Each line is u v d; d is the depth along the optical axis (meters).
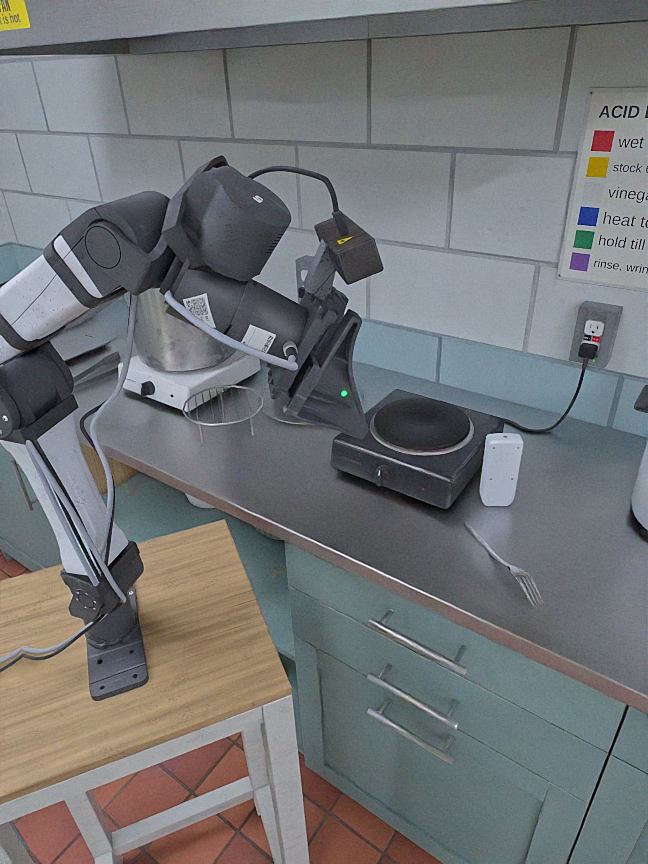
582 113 1.043
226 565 0.918
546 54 1.035
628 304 1.139
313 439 1.252
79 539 0.649
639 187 1.038
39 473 0.606
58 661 0.778
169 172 1.687
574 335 1.179
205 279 0.454
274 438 1.261
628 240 1.085
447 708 1.011
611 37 0.973
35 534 1.888
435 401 1.199
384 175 1.312
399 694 1.001
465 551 0.951
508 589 0.879
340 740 1.308
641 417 1.221
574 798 0.924
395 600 0.962
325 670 1.194
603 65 0.995
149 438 1.278
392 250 1.384
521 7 1.016
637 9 0.929
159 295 1.263
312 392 0.500
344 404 0.520
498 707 0.932
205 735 0.719
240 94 1.434
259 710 0.736
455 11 1.077
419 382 1.458
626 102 0.995
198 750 1.604
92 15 0.865
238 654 0.778
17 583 0.901
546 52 1.034
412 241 1.344
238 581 0.888
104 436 1.292
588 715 0.827
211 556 0.936
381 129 1.269
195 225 0.435
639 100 0.983
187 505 1.749
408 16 1.126
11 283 0.522
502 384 1.374
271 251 0.441
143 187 1.777
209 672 0.756
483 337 1.348
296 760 0.817
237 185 0.423
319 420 0.517
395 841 1.400
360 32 1.192
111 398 0.592
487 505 1.041
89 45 1.470
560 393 1.301
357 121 1.292
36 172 2.055
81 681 0.751
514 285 1.252
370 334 1.530
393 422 1.134
